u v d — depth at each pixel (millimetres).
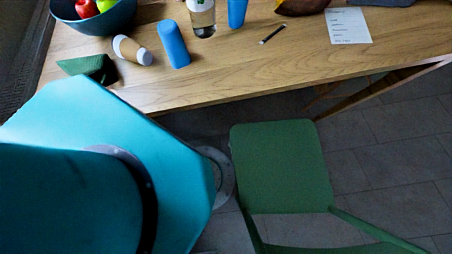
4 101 414
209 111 1144
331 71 328
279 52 360
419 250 263
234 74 354
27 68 445
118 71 399
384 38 340
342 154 941
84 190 82
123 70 398
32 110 174
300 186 515
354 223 387
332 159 938
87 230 73
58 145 155
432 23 340
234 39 390
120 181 107
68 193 75
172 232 117
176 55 340
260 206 509
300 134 573
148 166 137
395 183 859
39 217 63
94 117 161
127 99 365
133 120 155
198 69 371
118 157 143
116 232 87
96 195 85
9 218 57
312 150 549
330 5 391
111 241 83
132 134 149
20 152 72
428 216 795
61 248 63
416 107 983
